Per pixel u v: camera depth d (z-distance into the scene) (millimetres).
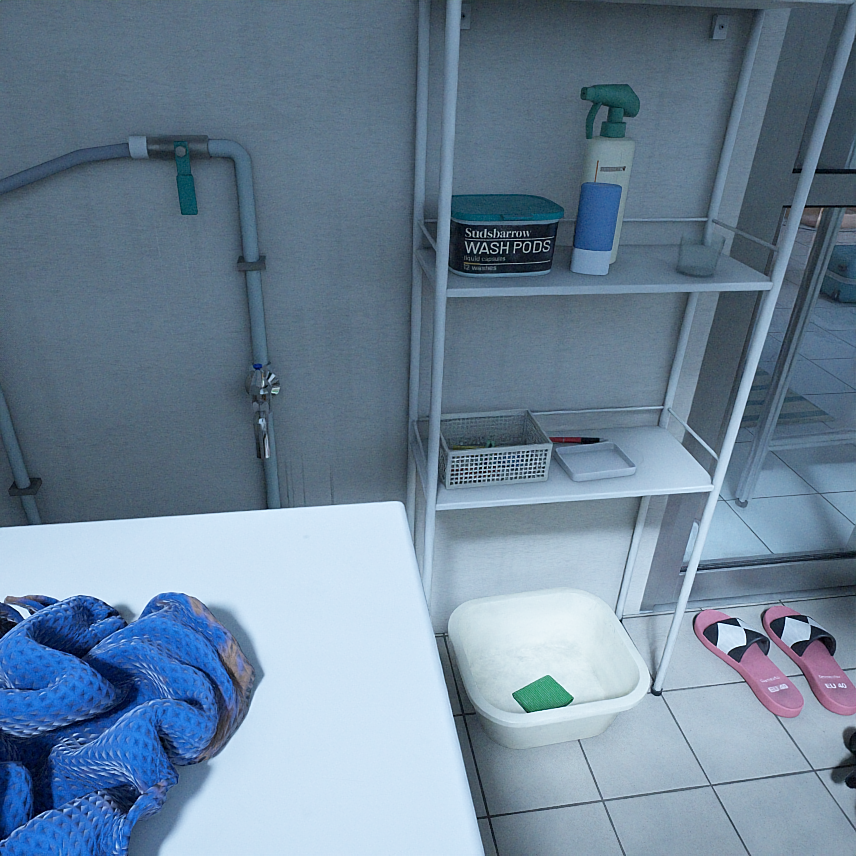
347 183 1007
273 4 885
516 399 1235
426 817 277
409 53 937
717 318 1223
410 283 1097
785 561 1589
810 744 1284
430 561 1104
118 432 1144
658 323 1204
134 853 262
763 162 1095
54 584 385
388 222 1045
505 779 1205
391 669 341
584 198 917
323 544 423
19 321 1030
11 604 336
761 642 1445
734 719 1327
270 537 427
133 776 258
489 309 1141
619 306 1176
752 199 1123
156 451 1173
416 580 398
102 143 932
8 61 870
